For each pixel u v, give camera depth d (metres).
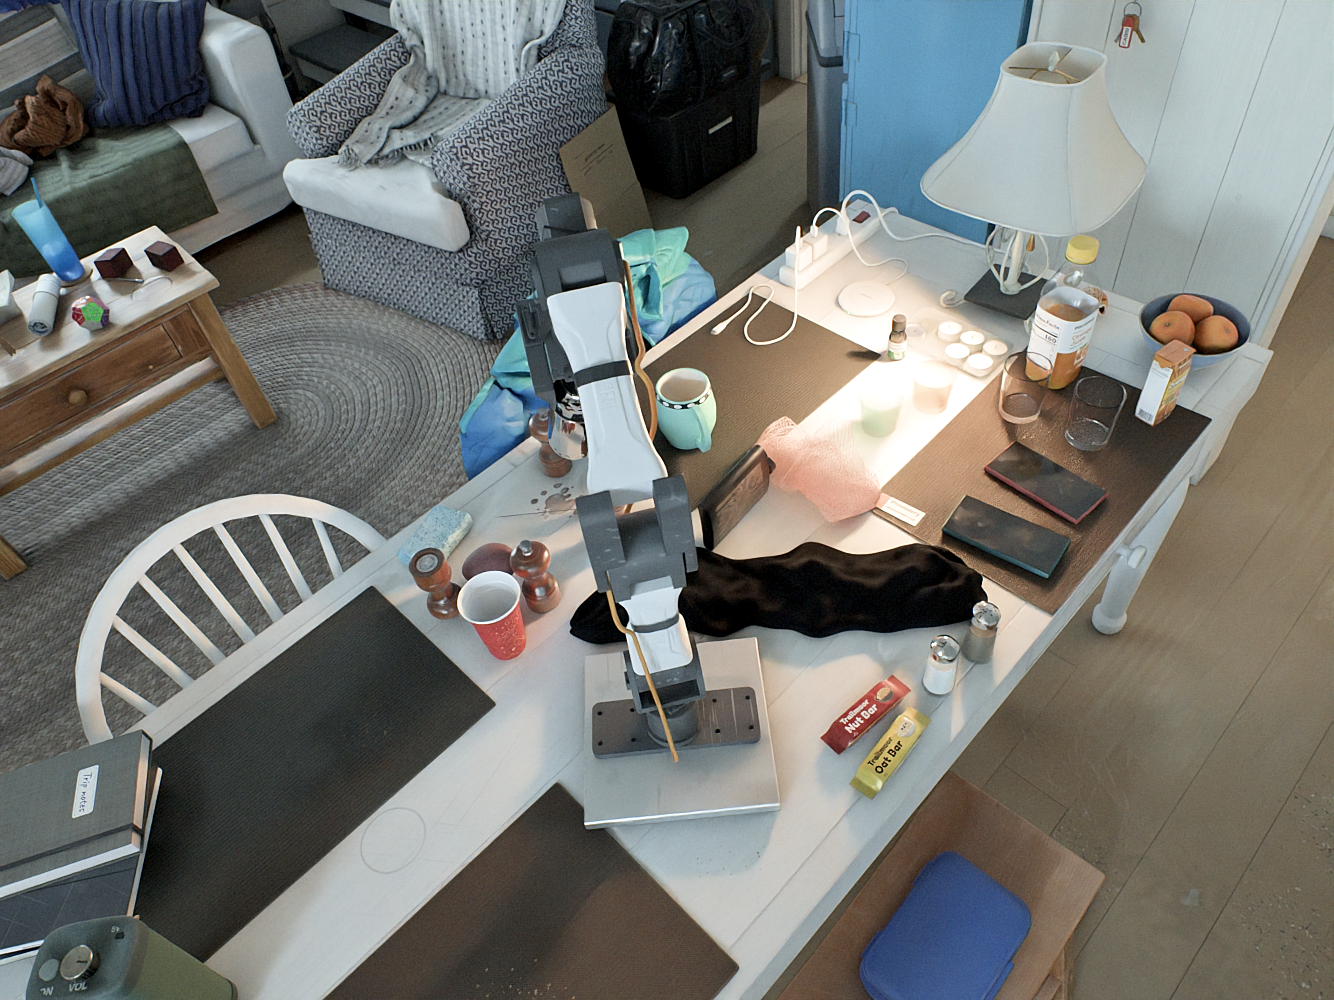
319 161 2.911
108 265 2.468
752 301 1.693
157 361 2.473
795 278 1.640
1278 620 1.978
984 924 1.165
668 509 0.747
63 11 3.301
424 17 3.007
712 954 0.956
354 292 3.194
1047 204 1.336
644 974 0.951
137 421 2.675
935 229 1.783
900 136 2.281
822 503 1.302
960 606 1.178
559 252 0.803
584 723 1.136
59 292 2.458
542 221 0.898
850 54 2.246
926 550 1.218
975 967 1.134
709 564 1.278
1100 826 1.734
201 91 3.314
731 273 3.058
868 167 2.407
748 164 3.520
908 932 1.169
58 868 1.040
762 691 1.136
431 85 3.133
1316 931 1.577
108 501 2.645
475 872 1.043
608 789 1.073
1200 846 1.690
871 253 1.755
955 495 1.330
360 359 2.959
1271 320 1.910
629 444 0.757
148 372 2.471
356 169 2.862
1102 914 1.633
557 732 1.151
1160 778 1.781
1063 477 1.316
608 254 0.802
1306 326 2.574
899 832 1.769
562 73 2.813
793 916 0.974
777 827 1.040
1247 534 2.134
